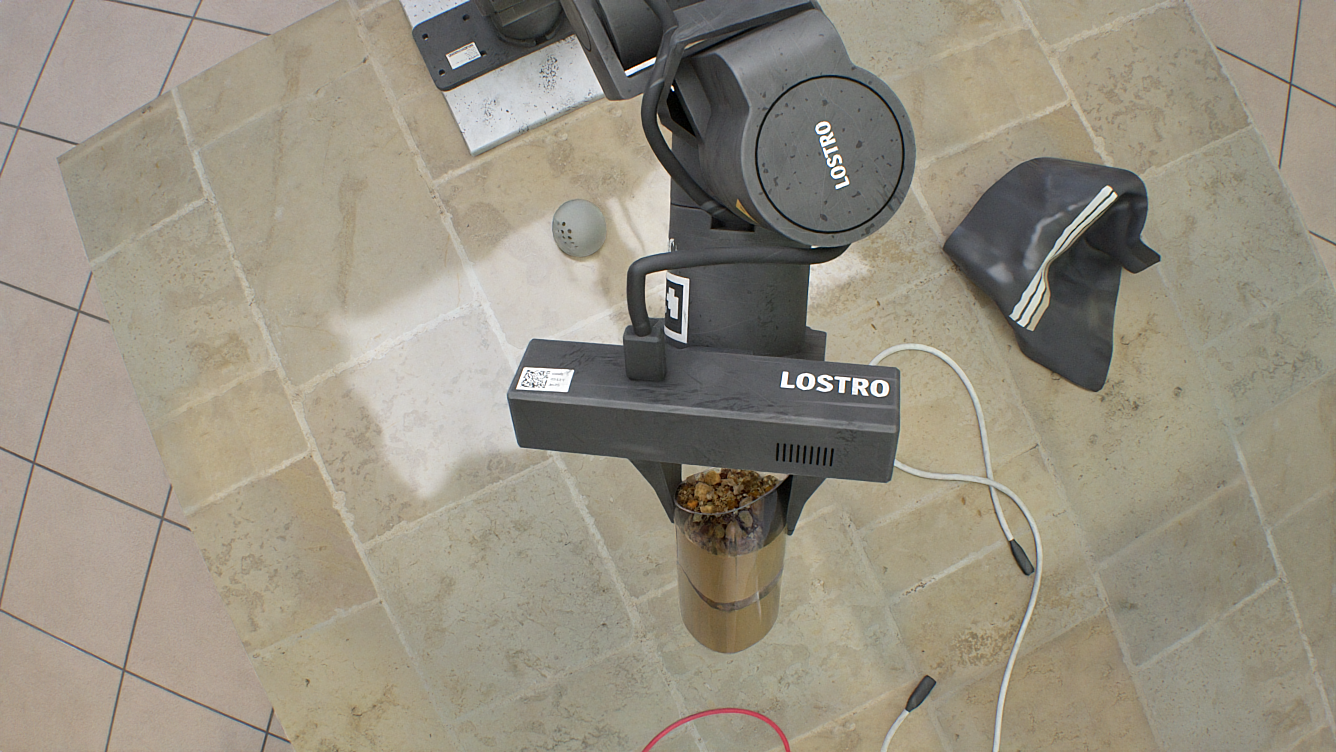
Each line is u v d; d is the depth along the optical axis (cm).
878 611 80.1
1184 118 82.7
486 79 81.3
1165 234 82.0
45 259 161.8
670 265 27.8
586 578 80.3
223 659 157.9
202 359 81.2
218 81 82.6
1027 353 80.5
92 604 158.3
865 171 28.4
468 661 79.8
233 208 82.0
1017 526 80.5
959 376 81.3
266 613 80.0
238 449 80.8
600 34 32.9
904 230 81.9
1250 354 81.4
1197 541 80.5
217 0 164.6
